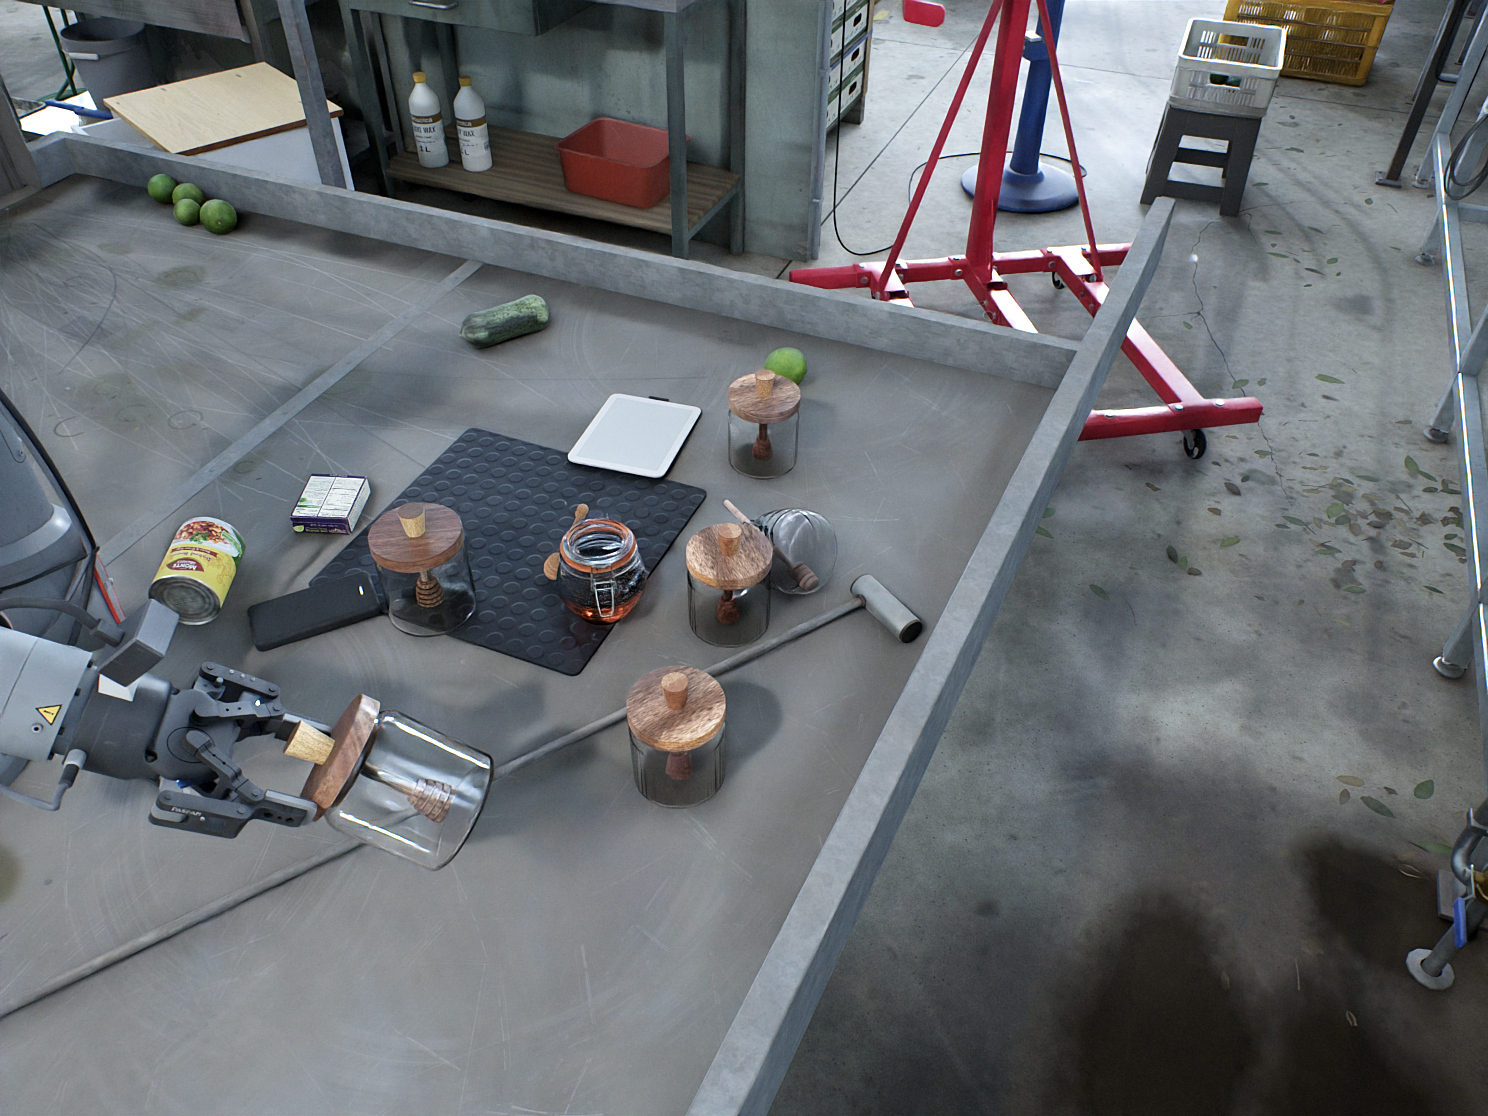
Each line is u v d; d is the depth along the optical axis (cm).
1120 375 301.9
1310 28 457.7
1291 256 353.4
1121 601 237.4
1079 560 246.9
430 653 127.4
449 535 123.7
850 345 177.0
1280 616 234.5
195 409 162.5
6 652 74.8
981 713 214.4
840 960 176.8
